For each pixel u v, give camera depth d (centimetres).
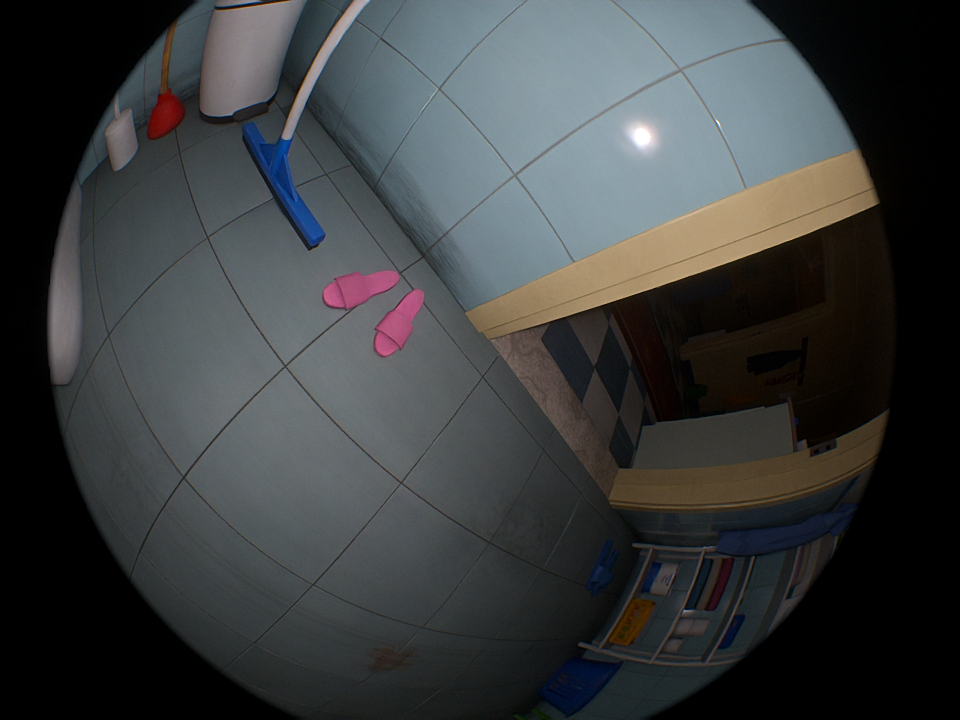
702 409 248.2
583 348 94.9
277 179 36.6
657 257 31.2
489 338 65.7
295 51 33.2
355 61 32.5
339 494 37.1
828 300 76.6
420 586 38.7
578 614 63.7
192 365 26.2
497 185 39.4
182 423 22.6
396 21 23.5
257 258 37.0
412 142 41.5
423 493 46.7
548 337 82.5
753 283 361.8
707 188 21.4
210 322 29.8
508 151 34.5
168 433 19.9
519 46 21.9
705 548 64.3
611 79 19.8
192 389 25.4
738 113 12.0
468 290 58.7
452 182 43.3
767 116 8.7
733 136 14.6
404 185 49.3
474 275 54.9
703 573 53.4
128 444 11.9
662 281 33.5
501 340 69.0
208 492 22.0
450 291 62.6
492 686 30.5
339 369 43.5
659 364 164.3
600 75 20.2
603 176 29.5
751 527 43.2
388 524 40.4
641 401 126.8
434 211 49.8
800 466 27.4
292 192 37.7
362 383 45.5
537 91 26.0
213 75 16.1
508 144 33.7
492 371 64.8
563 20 16.2
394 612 32.8
